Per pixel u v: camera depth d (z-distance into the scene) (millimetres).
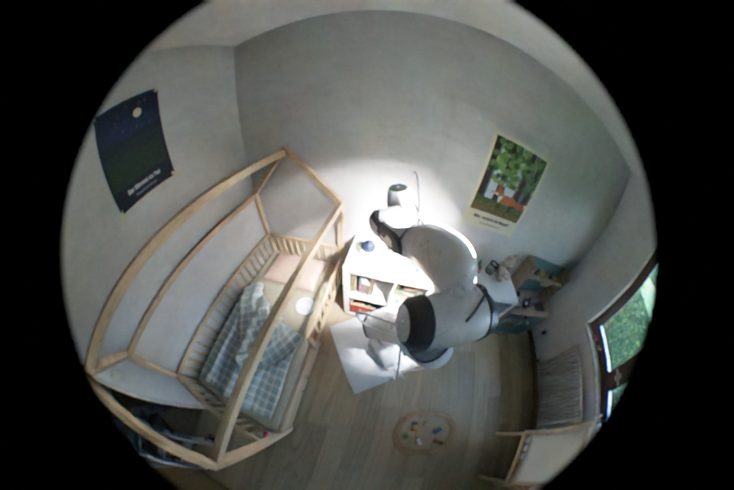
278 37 399
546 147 514
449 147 798
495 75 381
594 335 444
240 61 497
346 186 1164
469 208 1026
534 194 758
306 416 999
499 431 718
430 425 945
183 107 400
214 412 514
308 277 1501
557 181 606
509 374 1162
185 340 768
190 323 838
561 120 324
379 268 1191
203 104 519
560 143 431
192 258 815
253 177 1253
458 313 240
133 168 276
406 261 1250
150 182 418
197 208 505
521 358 1260
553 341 992
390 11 249
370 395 1179
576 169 453
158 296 551
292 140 974
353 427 964
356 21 332
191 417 635
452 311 242
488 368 1266
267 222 1594
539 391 796
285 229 1634
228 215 1085
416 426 909
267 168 1109
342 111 791
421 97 638
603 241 511
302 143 982
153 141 332
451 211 1090
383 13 268
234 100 725
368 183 1110
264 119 868
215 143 775
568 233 781
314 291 1494
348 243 1567
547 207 765
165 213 581
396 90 643
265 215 1557
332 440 863
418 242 349
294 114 834
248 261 1493
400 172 1000
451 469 549
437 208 1107
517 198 837
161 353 525
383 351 707
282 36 397
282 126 903
